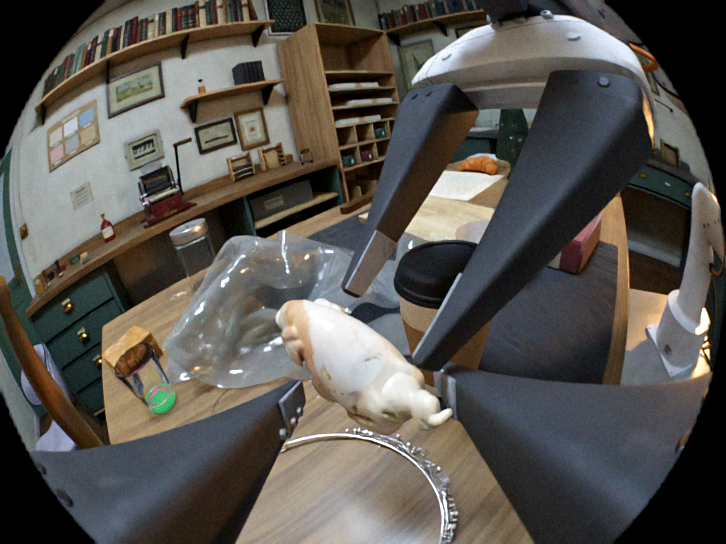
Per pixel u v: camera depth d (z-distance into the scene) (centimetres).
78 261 119.2
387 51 204.0
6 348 74.2
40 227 103.9
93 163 126.0
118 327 39.4
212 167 189.9
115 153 136.1
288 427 7.5
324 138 202.3
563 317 25.4
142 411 23.2
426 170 11.5
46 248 111.3
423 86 13.1
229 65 170.1
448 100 10.8
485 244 7.0
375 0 231.1
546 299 28.5
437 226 47.8
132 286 167.9
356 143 209.3
